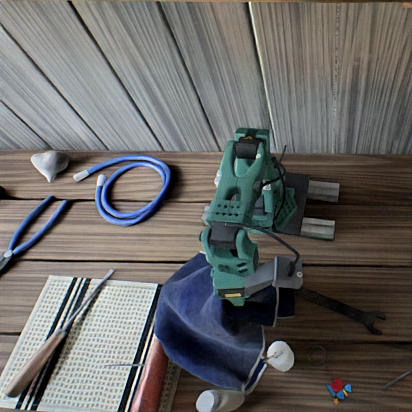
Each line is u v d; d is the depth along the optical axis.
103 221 0.760
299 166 0.833
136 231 0.748
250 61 0.628
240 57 0.621
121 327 0.644
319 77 0.655
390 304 0.665
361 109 0.725
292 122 0.762
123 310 0.660
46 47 0.612
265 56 0.618
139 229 0.750
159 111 0.744
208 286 0.595
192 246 0.729
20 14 0.560
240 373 0.598
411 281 0.688
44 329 0.643
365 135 0.795
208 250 0.459
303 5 0.537
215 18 0.559
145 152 0.857
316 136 0.800
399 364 0.612
